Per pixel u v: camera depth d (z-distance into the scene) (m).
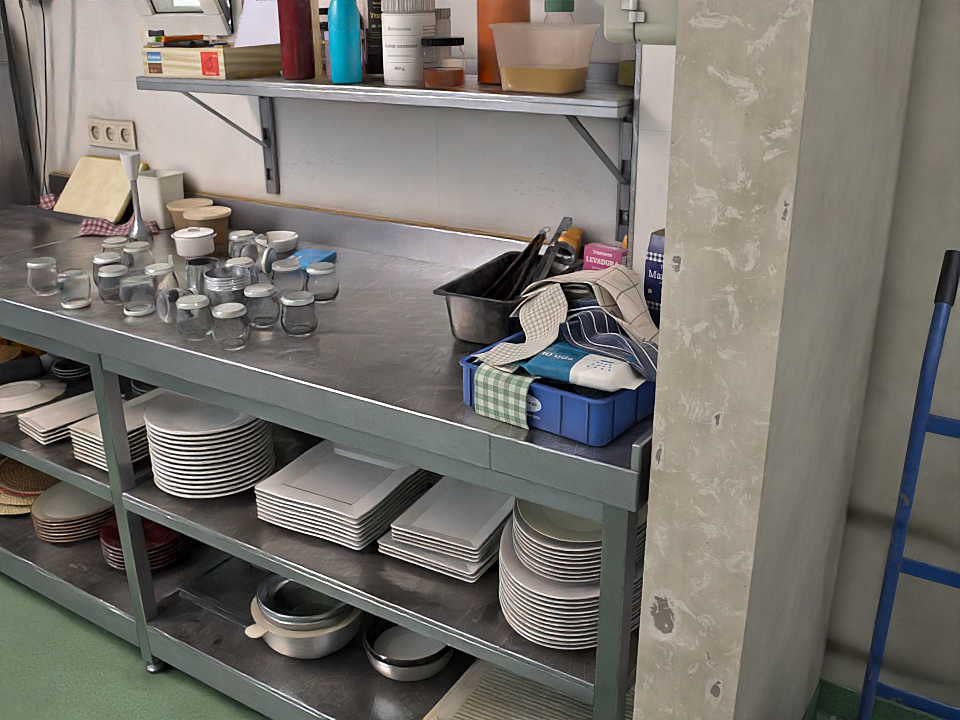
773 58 1.026
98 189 2.793
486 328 1.722
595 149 1.807
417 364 1.668
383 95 1.827
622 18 1.134
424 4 1.793
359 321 1.886
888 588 1.673
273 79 2.040
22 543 2.529
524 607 1.554
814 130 1.091
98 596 2.304
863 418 1.844
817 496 1.572
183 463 1.961
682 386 1.215
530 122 2.042
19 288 2.133
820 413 1.451
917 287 1.712
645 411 1.441
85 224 2.615
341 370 1.646
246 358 1.705
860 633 1.991
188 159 2.673
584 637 1.536
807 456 1.427
